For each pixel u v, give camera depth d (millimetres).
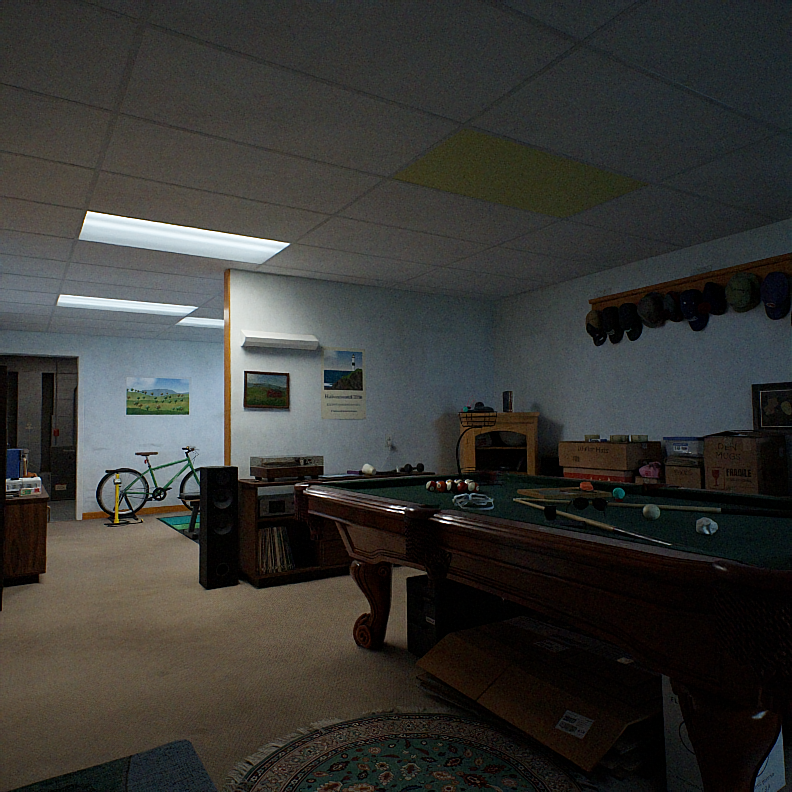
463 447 5179
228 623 3490
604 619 1759
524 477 3526
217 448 8615
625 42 1993
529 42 1982
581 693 2073
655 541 1665
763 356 3855
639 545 1491
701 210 3568
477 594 2938
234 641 3194
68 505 9204
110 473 7581
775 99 2367
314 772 1968
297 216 3554
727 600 1256
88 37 1937
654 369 4502
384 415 5334
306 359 4974
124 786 1086
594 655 2362
